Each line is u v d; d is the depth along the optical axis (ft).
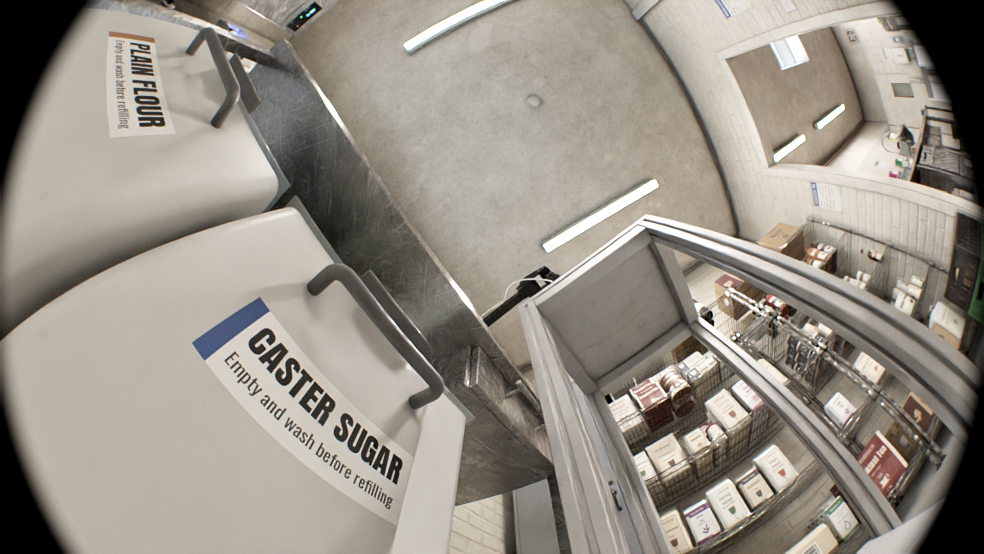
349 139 1.425
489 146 6.880
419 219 7.581
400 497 0.635
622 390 5.502
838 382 2.363
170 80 0.338
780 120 5.775
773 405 1.077
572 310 2.133
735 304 4.800
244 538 0.241
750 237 6.992
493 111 6.521
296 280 0.740
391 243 1.665
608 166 7.029
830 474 0.506
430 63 5.944
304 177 1.488
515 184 7.260
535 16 5.358
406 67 5.956
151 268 0.302
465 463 1.803
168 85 0.334
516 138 6.799
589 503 0.657
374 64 5.850
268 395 0.482
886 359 0.226
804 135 5.777
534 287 3.805
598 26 5.382
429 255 1.697
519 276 8.207
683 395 4.043
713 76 4.528
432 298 1.798
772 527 1.756
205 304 0.421
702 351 5.212
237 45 0.780
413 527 0.595
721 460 3.057
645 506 1.208
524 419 1.869
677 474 3.003
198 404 0.316
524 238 7.804
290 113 1.317
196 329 0.378
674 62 5.431
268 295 0.614
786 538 1.422
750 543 1.831
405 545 0.529
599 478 0.745
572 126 6.645
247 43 0.838
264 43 4.183
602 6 5.062
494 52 5.853
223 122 0.574
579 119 6.563
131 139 0.236
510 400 1.843
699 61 4.564
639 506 1.249
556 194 7.352
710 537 1.806
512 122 6.635
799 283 0.610
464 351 1.867
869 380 1.263
